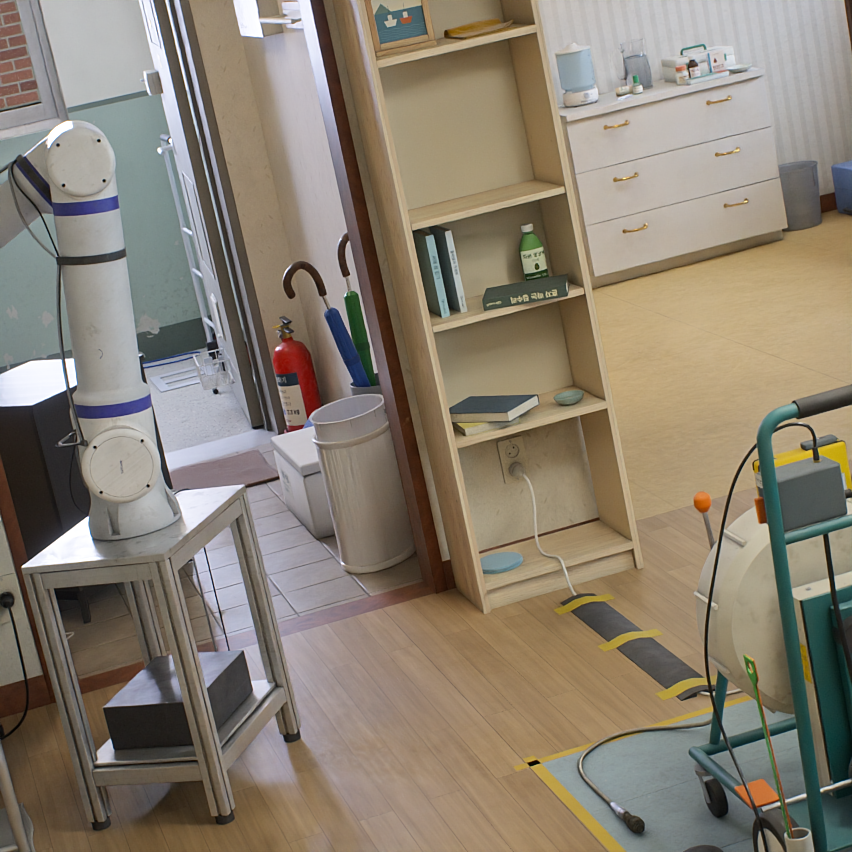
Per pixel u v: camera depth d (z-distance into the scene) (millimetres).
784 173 9266
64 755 4999
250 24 6709
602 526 5601
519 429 5290
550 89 5147
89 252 4156
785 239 9209
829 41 9482
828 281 8242
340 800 4430
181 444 7792
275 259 7458
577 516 5661
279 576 6006
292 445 6472
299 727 4801
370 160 5264
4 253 9179
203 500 4610
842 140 9589
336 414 6003
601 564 5440
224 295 7655
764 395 6827
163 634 5716
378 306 5397
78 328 4202
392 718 4809
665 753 4331
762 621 3677
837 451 4282
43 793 4798
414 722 4760
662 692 4638
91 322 4188
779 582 3371
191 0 7214
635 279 9031
